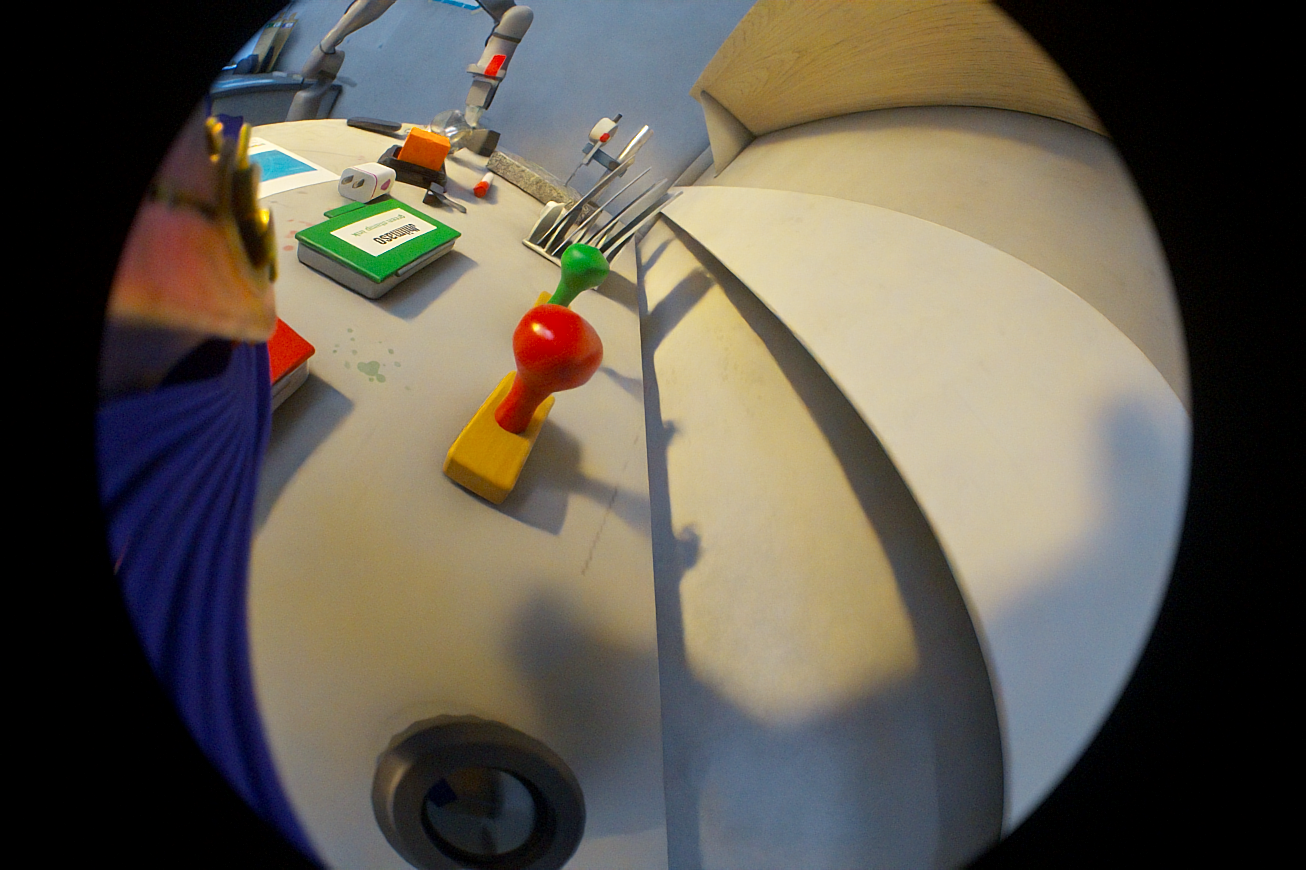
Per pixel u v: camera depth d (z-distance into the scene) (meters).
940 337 0.082
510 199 0.394
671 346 0.397
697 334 0.354
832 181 0.258
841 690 0.089
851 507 0.132
